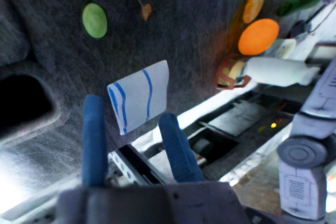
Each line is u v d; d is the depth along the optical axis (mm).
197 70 377
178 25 279
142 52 271
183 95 404
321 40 3022
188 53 330
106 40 229
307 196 406
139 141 1706
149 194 55
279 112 1996
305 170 387
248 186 2100
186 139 137
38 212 1483
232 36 373
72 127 281
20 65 190
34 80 273
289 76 406
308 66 2992
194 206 87
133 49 259
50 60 206
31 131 243
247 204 1932
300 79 402
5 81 258
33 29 180
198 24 301
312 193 394
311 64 2983
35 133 248
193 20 290
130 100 299
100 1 199
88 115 106
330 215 1699
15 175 274
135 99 304
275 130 1797
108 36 227
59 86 230
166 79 315
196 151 2028
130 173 872
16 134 238
